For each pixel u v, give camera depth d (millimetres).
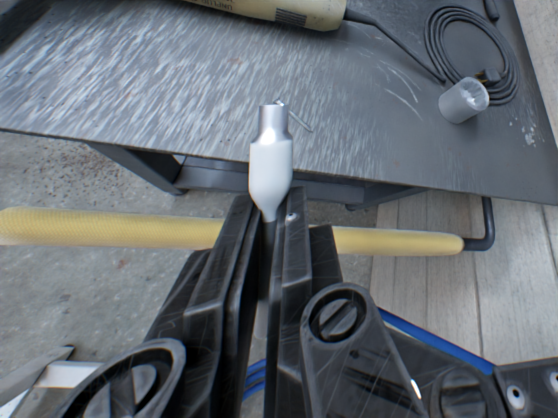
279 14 275
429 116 343
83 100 194
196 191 850
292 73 283
